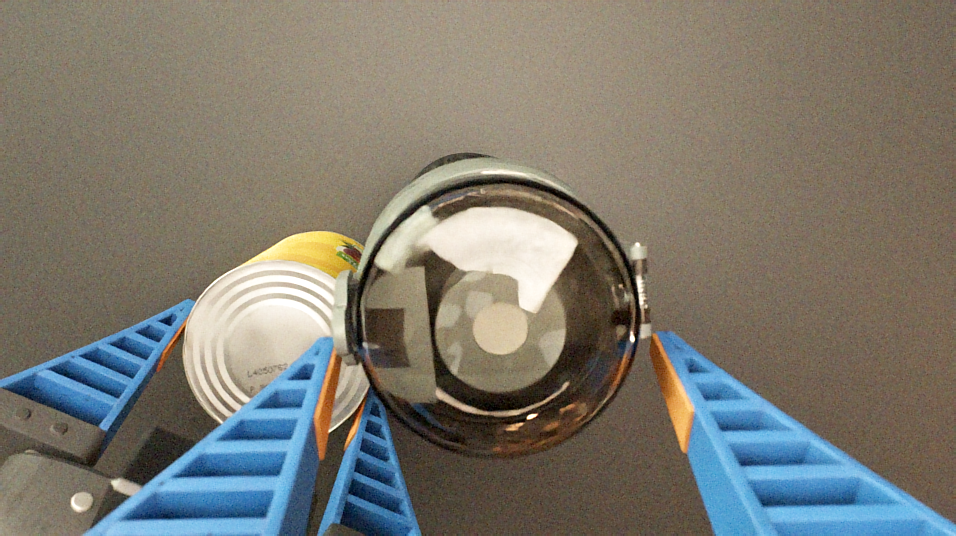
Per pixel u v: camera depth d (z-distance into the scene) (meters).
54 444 0.233
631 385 0.414
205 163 0.387
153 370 0.282
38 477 0.218
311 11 0.378
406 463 0.415
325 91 0.384
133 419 0.405
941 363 0.419
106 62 0.377
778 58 0.390
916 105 0.397
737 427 0.160
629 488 0.423
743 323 0.411
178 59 0.379
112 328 0.398
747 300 0.409
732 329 0.411
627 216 0.400
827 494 0.140
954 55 0.394
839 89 0.394
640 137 0.394
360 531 0.279
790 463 0.150
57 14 0.373
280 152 0.387
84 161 0.384
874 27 0.390
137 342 0.281
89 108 0.380
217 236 0.393
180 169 0.387
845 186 0.402
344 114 0.386
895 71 0.394
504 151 0.392
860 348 0.416
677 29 0.386
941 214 0.406
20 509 0.209
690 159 0.396
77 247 0.390
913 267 0.410
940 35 0.392
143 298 0.396
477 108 0.388
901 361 0.418
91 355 0.269
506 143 0.391
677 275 0.406
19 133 0.381
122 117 0.382
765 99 0.393
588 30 0.385
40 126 0.381
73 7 0.373
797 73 0.392
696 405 0.158
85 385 0.254
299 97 0.384
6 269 0.391
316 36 0.380
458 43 0.383
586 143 0.393
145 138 0.384
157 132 0.383
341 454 0.413
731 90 0.392
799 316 0.412
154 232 0.391
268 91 0.383
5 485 0.214
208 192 0.389
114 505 0.151
